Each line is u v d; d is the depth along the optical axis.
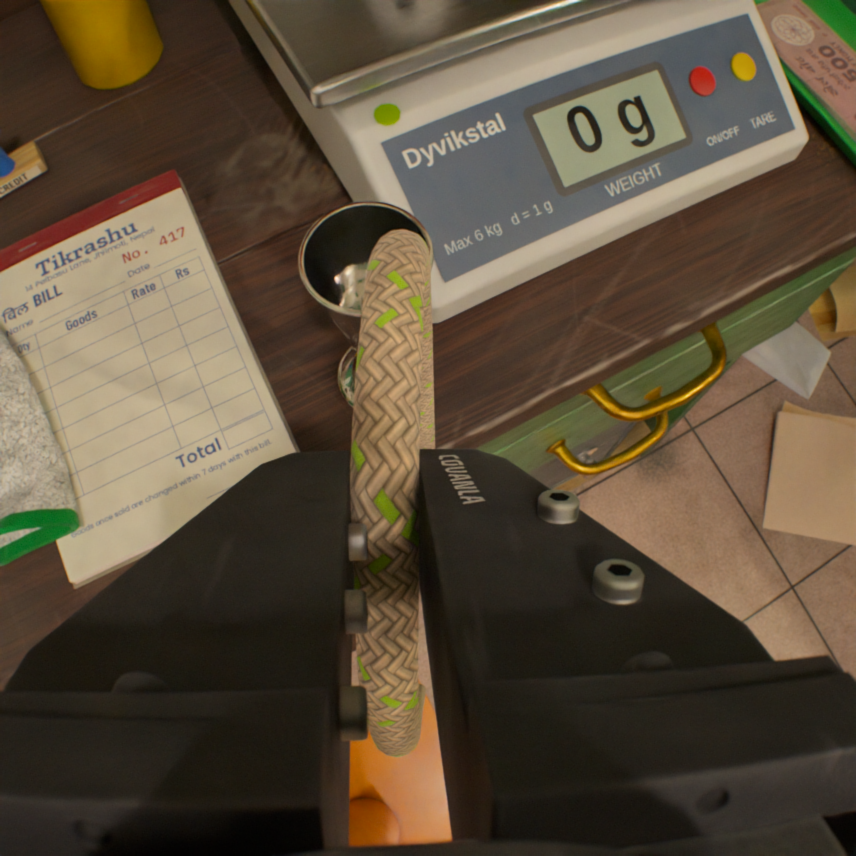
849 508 1.242
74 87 0.462
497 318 0.404
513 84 0.361
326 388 0.389
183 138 0.445
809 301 0.687
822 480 1.244
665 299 0.410
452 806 0.077
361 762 1.098
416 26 0.334
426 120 0.352
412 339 0.125
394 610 0.123
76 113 0.453
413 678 0.131
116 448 0.367
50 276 0.399
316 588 0.084
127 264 0.402
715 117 0.390
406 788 1.086
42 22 0.486
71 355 0.383
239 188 0.432
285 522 0.101
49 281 0.398
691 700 0.056
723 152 0.394
